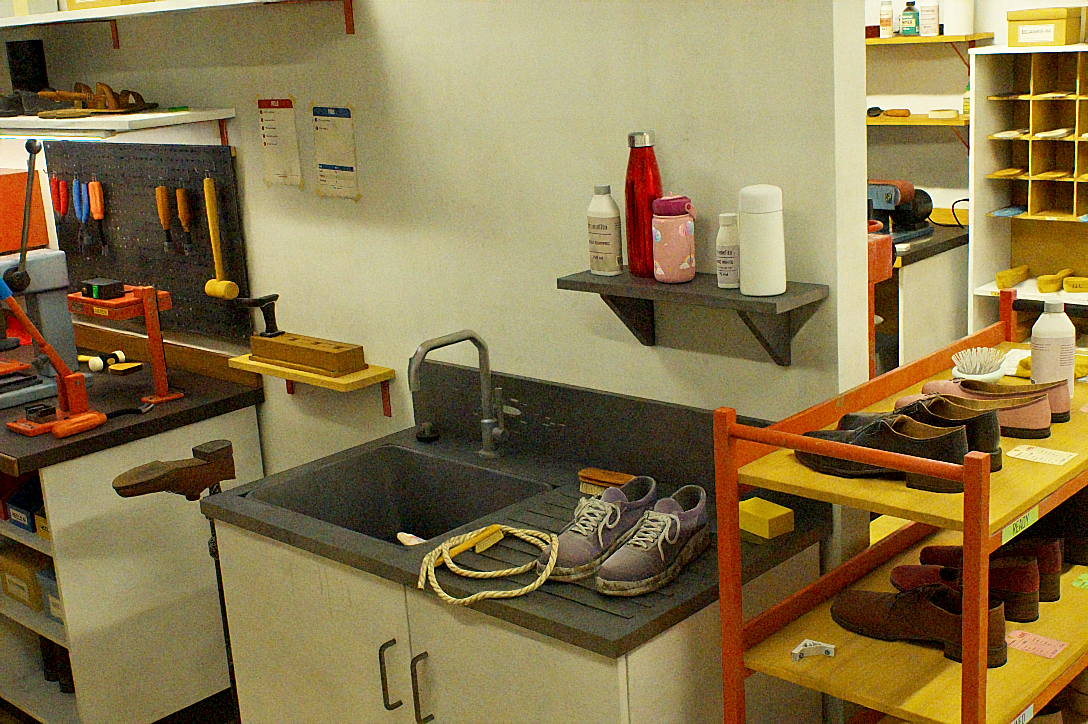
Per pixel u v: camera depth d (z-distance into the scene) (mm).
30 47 3824
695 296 2327
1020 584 2143
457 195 2911
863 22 2277
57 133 3433
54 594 3412
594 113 2600
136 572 3391
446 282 2997
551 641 2137
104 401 3546
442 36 2836
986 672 1814
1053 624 2144
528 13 2659
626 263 2629
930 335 4997
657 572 2178
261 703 2797
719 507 2039
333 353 3137
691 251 2411
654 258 2429
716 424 2008
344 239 3210
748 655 2113
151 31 3574
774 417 2469
